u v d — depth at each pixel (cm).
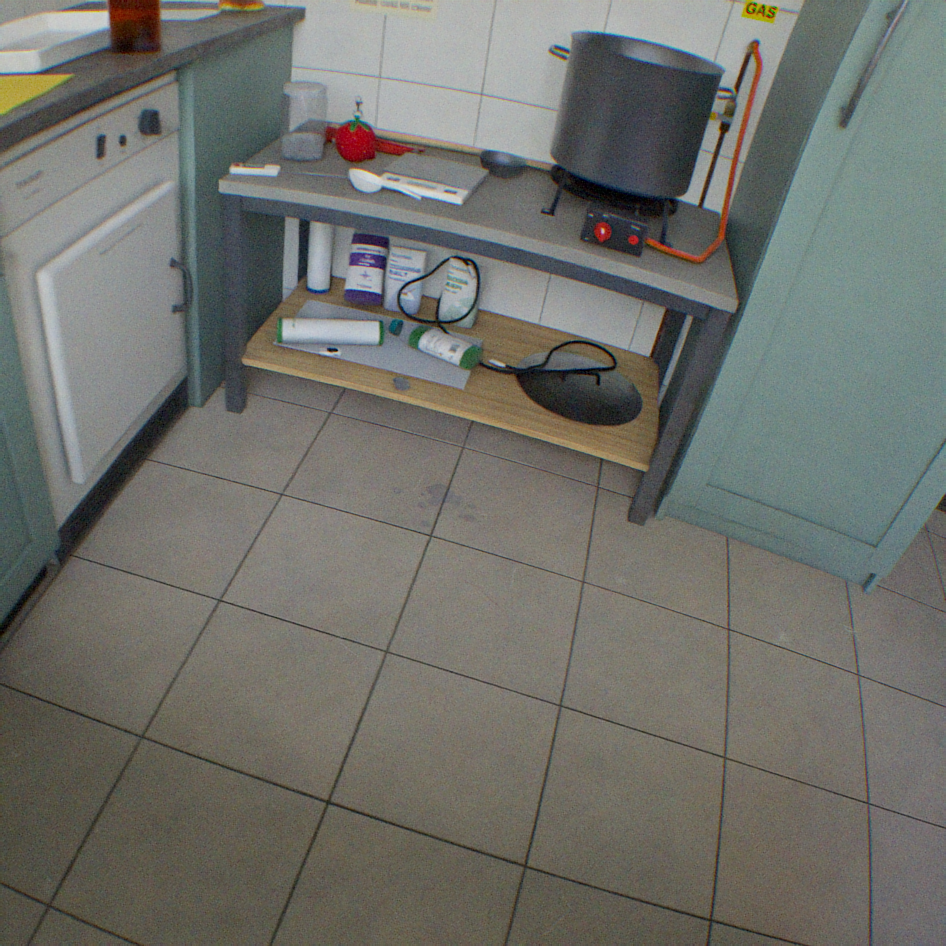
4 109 94.5
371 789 133.9
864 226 111.4
